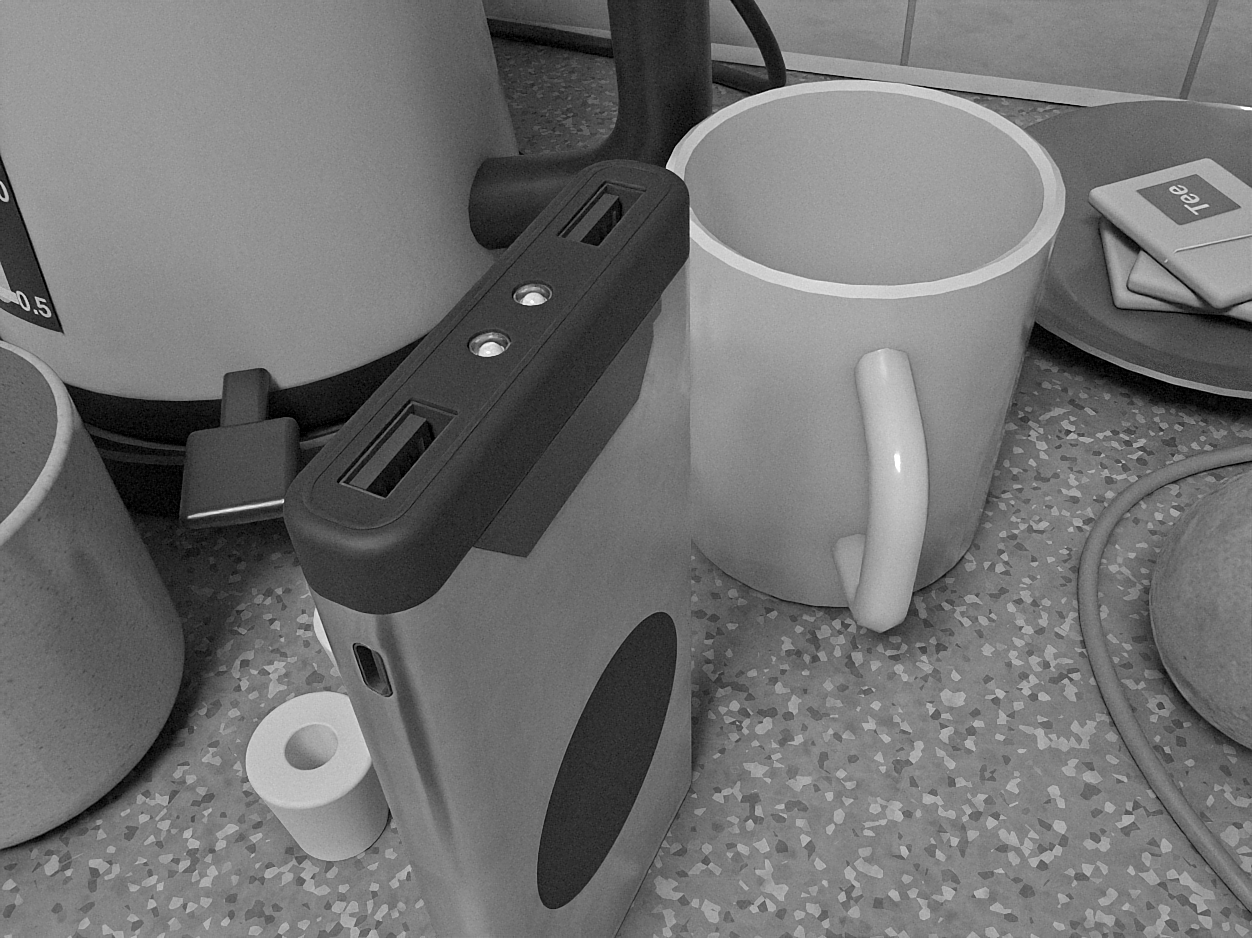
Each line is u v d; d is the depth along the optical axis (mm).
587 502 150
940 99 263
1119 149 397
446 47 287
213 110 254
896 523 214
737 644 280
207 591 298
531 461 131
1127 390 335
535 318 133
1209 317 347
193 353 289
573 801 181
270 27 250
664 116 271
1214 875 236
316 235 279
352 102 269
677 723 227
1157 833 243
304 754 241
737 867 242
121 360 292
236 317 284
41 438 262
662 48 260
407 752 137
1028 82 445
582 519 150
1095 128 399
